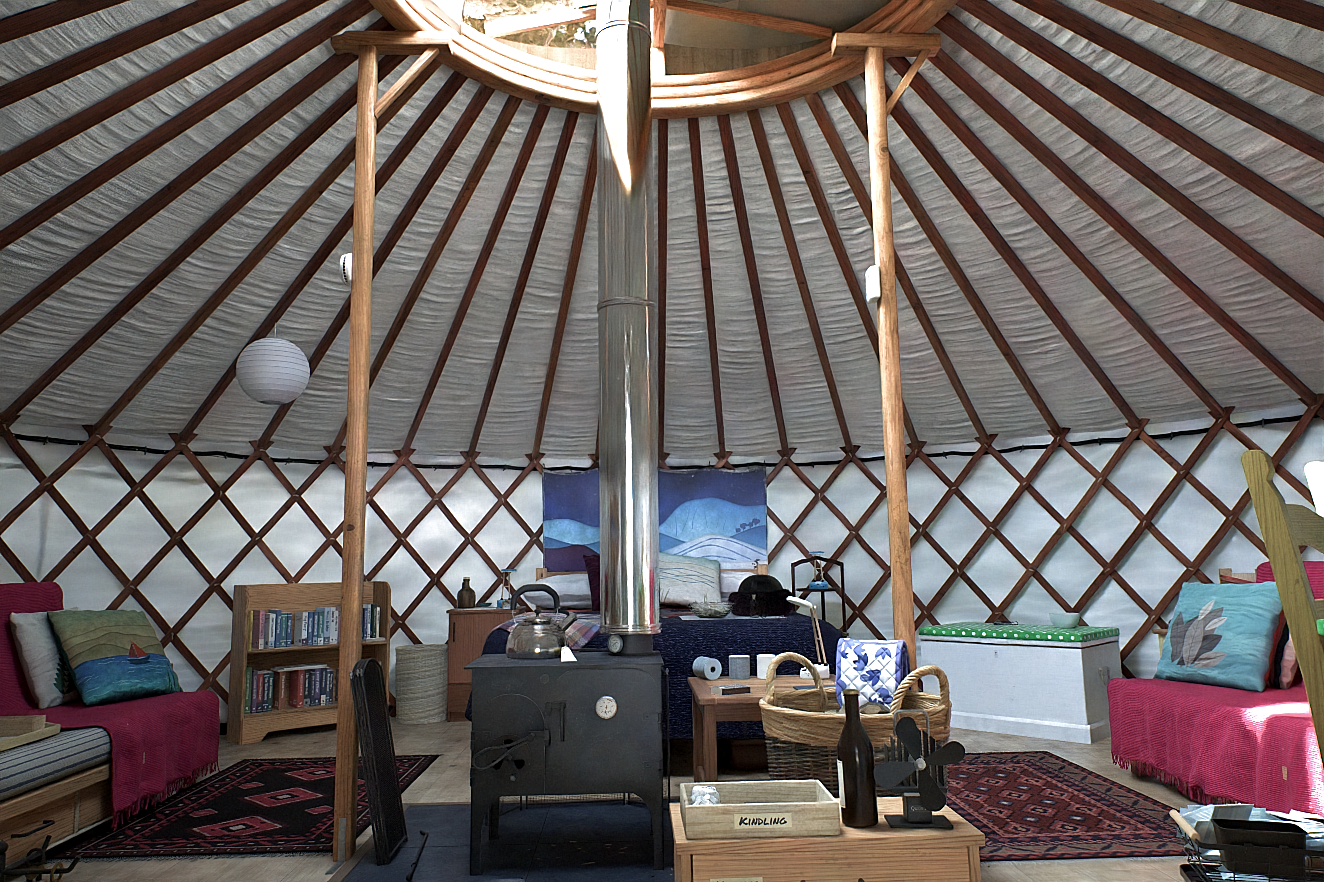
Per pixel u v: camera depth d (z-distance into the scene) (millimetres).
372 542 5483
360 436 2904
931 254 4249
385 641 5153
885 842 1555
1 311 3582
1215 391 4484
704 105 3653
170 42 2812
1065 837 2822
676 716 3694
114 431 4605
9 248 3292
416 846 2825
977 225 3959
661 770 2590
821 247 4372
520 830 2978
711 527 5820
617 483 2922
